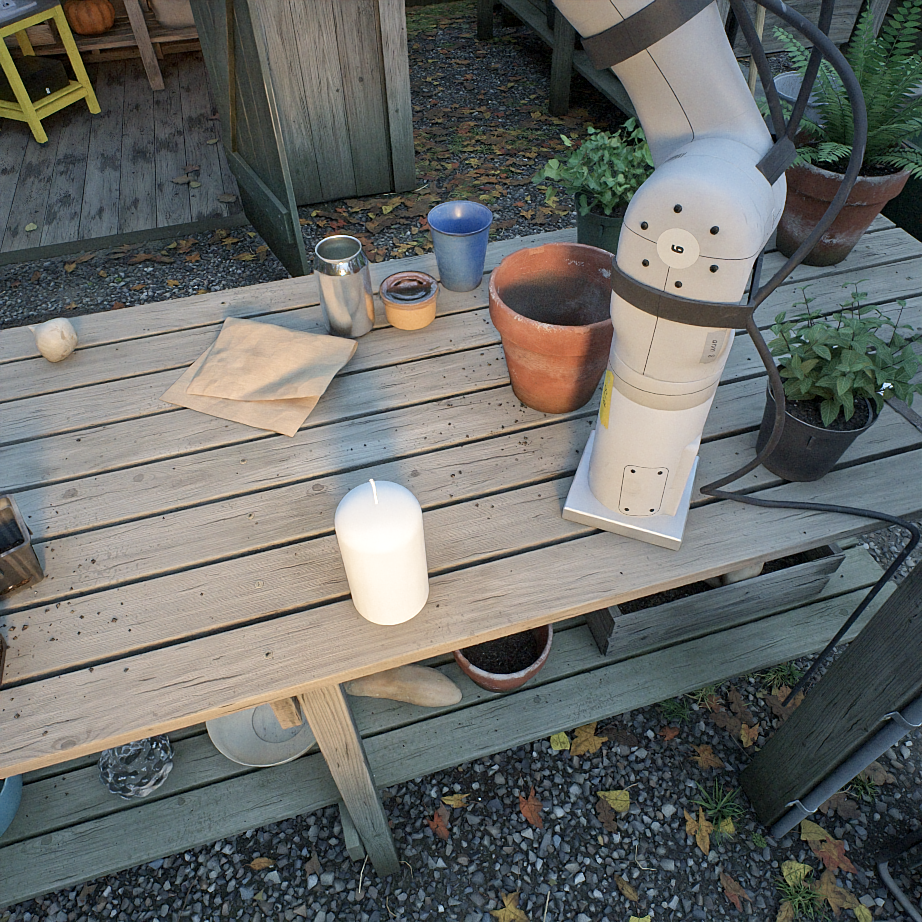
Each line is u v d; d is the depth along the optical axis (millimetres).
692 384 547
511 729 1059
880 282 952
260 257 2482
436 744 1047
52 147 3102
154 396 827
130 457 763
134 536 692
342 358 839
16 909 1175
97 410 813
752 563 673
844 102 822
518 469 741
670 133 494
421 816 1262
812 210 914
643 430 589
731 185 435
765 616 1188
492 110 3293
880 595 1199
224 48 1907
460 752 1038
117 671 598
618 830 1245
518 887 1187
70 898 1185
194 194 2792
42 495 729
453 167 2900
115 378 853
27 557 624
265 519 703
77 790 1013
